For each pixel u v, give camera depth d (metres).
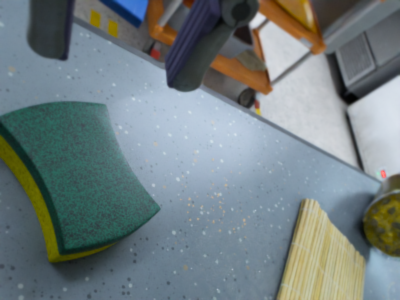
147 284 0.230
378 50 2.864
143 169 0.263
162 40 1.566
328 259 0.365
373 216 0.437
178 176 0.283
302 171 0.414
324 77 3.177
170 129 0.297
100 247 0.196
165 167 0.277
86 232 0.186
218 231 0.290
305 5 1.787
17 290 0.181
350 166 0.508
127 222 0.205
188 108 0.322
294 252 0.334
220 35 0.116
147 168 0.265
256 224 0.324
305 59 1.793
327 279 0.351
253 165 0.355
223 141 0.337
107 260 0.218
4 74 0.219
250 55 1.943
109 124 0.222
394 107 2.791
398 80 2.809
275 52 2.700
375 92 2.949
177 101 0.315
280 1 1.592
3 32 0.229
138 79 0.293
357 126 3.021
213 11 0.108
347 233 0.431
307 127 2.590
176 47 0.129
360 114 3.021
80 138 0.205
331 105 3.044
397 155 2.698
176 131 0.300
